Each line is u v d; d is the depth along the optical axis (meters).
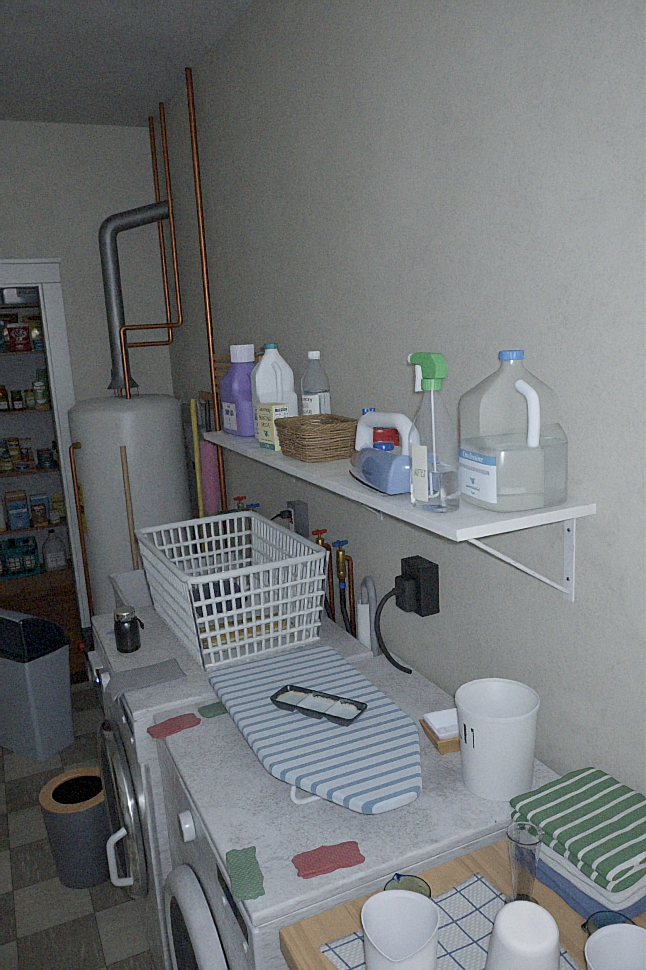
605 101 1.115
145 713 1.723
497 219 1.377
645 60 1.042
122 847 2.181
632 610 1.206
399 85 1.607
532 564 1.420
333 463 1.730
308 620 2.089
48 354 3.591
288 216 2.237
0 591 5.308
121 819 1.889
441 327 1.589
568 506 1.235
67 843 2.385
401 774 1.284
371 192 1.776
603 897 1.042
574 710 1.366
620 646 1.240
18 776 3.093
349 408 2.039
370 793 1.236
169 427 3.386
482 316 1.457
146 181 3.652
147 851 1.853
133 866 1.889
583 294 1.210
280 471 2.461
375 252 1.798
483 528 1.154
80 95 3.072
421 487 1.241
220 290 2.929
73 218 3.540
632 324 1.128
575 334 1.238
